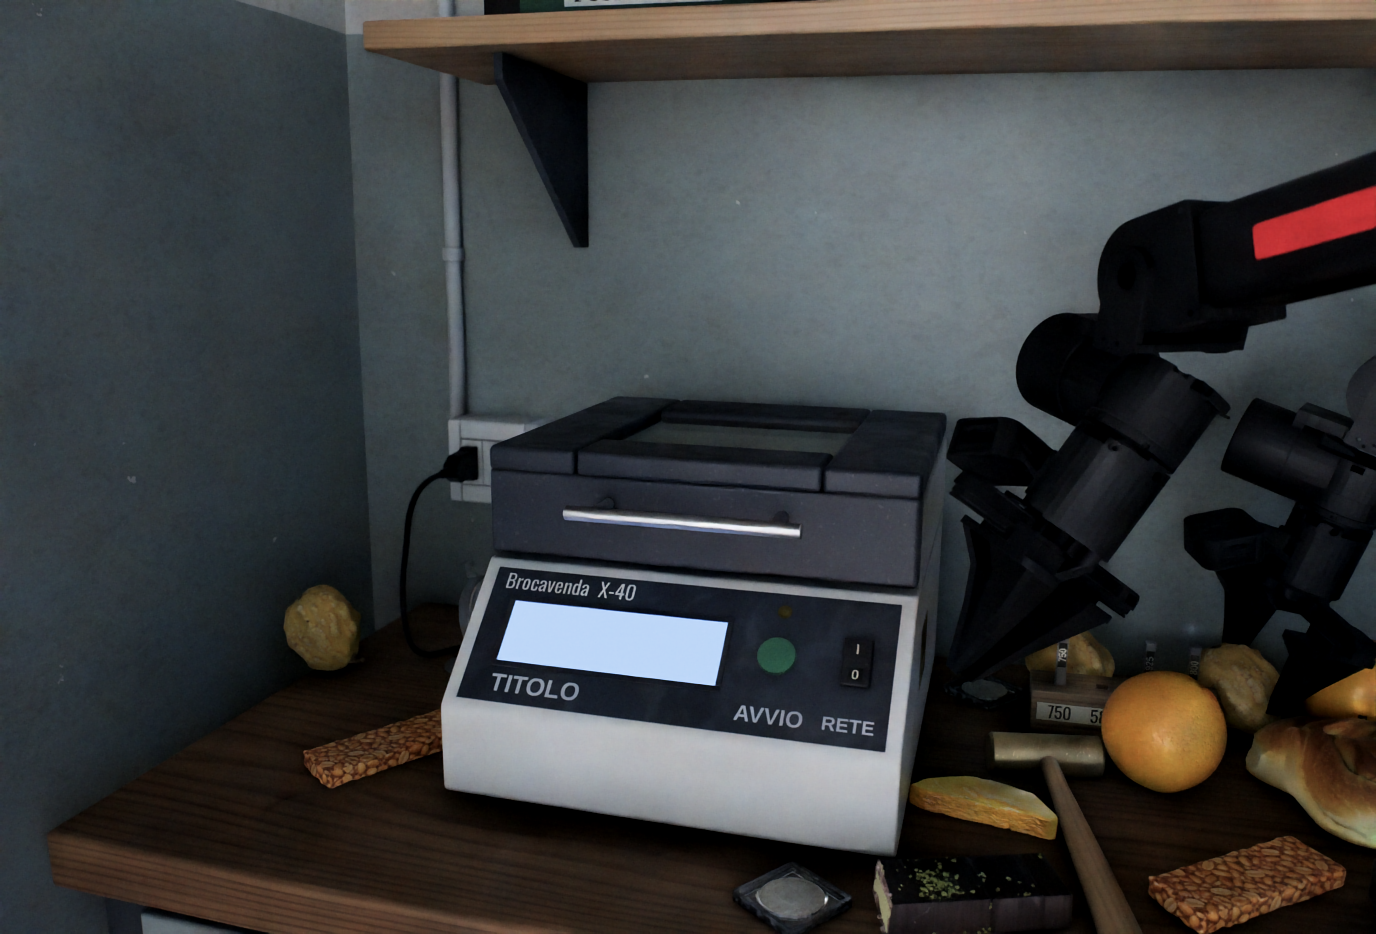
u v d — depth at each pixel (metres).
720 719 0.675
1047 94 0.915
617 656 0.712
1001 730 0.858
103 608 0.815
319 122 1.036
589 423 0.850
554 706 0.699
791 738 0.660
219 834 0.690
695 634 0.711
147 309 0.841
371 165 1.086
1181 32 0.724
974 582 0.607
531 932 0.603
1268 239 0.493
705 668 0.696
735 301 1.017
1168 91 0.891
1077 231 0.929
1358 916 0.617
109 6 0.784
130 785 0.749
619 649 0.714
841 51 0.824
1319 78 0.861
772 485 0.710
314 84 1.024
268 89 0.961
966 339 0.969
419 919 0.620
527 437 0.788
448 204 1.054
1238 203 0.508
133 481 0.837
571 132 0.984
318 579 1.080
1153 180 0.906
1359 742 0.728
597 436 0.796
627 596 0.736
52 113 0.743
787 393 1.020
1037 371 0.645
